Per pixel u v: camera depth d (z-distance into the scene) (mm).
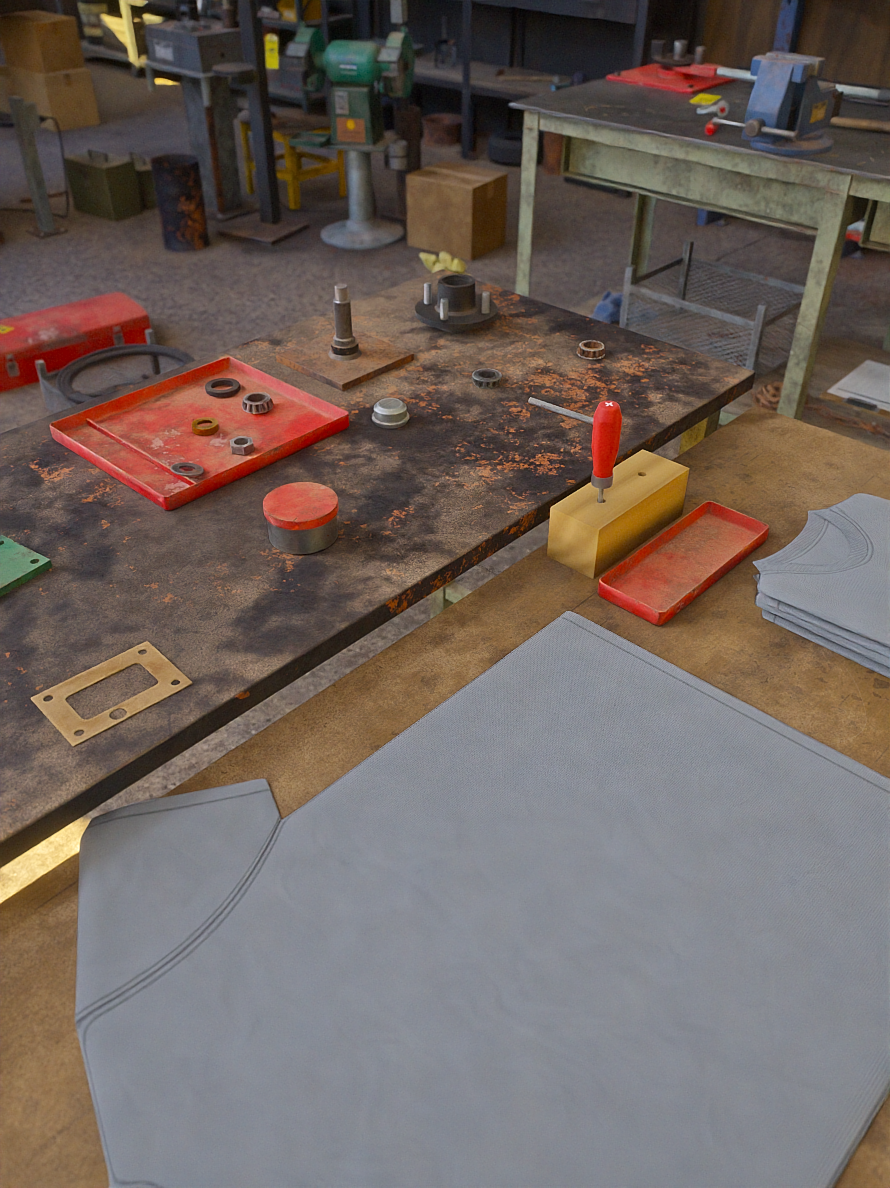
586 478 1294
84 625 1054
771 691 1048
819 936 813
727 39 4855
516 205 5010
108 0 7580
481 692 1039
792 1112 704
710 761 964
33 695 970
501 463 1319
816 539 1226
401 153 4275
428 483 1279
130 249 4495
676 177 2744
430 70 5629
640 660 1078
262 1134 692
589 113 2739
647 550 1227
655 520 1260
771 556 1201
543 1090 715
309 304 3994
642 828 900
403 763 961
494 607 1159
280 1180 668
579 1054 736
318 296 4060
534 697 1034
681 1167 675
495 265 4342
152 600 1087
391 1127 695
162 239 4602
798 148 2388
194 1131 693
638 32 4666
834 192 2360
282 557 1151
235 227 4661
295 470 1305
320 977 784
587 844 886
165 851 880
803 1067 729
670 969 790
